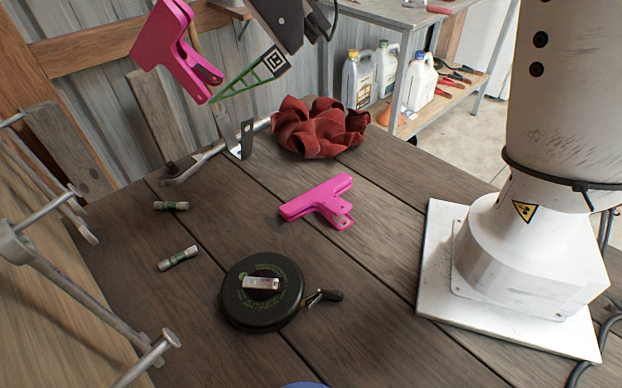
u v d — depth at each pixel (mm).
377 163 608
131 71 1077
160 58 348
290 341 388
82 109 1049
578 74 162
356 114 651
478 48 2260
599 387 350
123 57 1041
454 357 373
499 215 366
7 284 173
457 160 1929
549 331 380
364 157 621
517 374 360
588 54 155
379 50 1684
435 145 2031
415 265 456
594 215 1625
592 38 151
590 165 183
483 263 380
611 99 159
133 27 985
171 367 369
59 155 960
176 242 489
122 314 413
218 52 1260
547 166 198
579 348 366
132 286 440
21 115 211
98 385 196
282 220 516
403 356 374
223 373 364
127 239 494
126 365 285
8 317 150
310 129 593
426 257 451
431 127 2165
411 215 520
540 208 318
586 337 374
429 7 1205
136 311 416
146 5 1030
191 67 345
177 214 528
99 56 962
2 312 148
